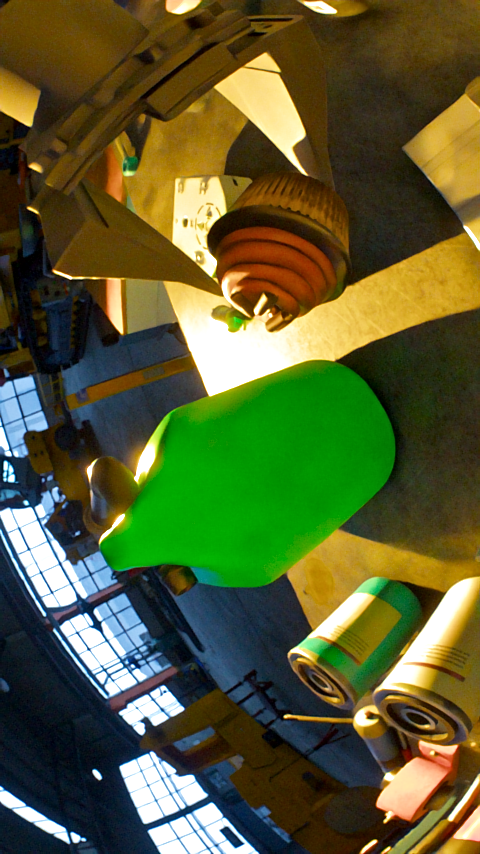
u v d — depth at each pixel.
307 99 0.072
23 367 9.582
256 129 0.246
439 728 0.130
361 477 0.223
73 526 8.658
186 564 0.162
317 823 1.303
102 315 1.939
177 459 0.173
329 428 0.217
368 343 0.258
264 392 0.224
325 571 0.419
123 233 0.091
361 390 0.249
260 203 0.106
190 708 4.018
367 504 0.319
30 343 4.514
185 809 6.319
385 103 0.147
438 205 0.164
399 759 0.362
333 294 0.135
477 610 0.181
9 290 3.718
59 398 14.530
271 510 0.176
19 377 6.178
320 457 0.203
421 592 0.287
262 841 4.031
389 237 0.205
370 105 0.156
